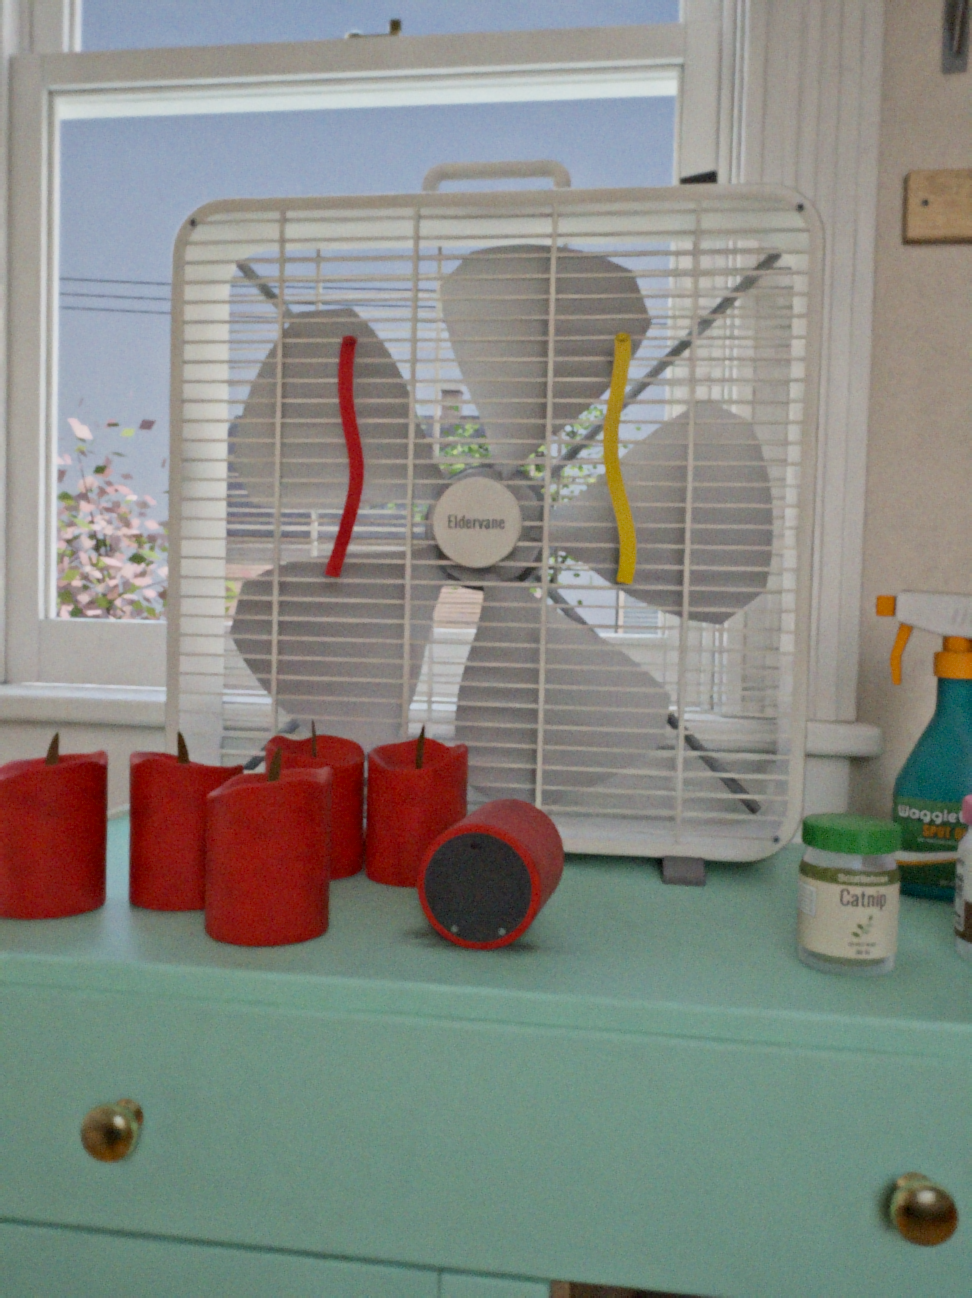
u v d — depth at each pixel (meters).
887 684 1.030
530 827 0.703
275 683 0.924
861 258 0.997
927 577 1.021
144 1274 0.635
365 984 0.617
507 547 0.890
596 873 0.882
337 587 0.939
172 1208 0.631
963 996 0.616
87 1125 0.607
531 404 0.915
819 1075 0.577
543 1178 0.600
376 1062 0.611
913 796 0.826
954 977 0.648
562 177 0.918
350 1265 0.617
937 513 1.018
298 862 0.676
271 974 0.626
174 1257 0.632
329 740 0.896
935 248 1.008
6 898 0.714
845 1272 0.579
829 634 1.020
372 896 0.795
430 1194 0.609
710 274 0.861
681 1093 0.587
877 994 0.616
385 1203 0.613
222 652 1.032
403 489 0.951
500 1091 0.601
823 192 1.002
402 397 0.921
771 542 0.888
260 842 0.667
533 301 0.917
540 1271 0.602
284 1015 0.617
